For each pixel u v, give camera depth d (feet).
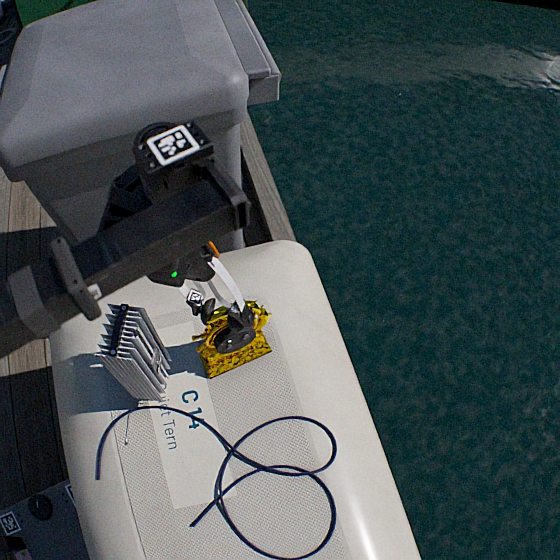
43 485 3.949
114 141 2.542
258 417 2.407
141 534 2.073
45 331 1.008
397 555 2.113
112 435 2.333
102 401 2.424
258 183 5.494
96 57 2.541
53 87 2.409
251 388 2.483
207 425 2.363
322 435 2.376
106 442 2.316
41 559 3.121
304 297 2.834
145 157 1.093
